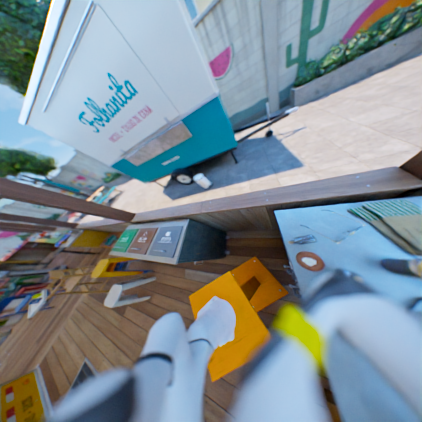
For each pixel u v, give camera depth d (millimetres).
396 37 2142
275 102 3478
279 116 2263
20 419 1168
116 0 914
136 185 5769
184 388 246
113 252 1155
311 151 1913
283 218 553
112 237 2319
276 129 2933
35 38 3110
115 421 106
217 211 773
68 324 1897
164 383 217
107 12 960
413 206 365
